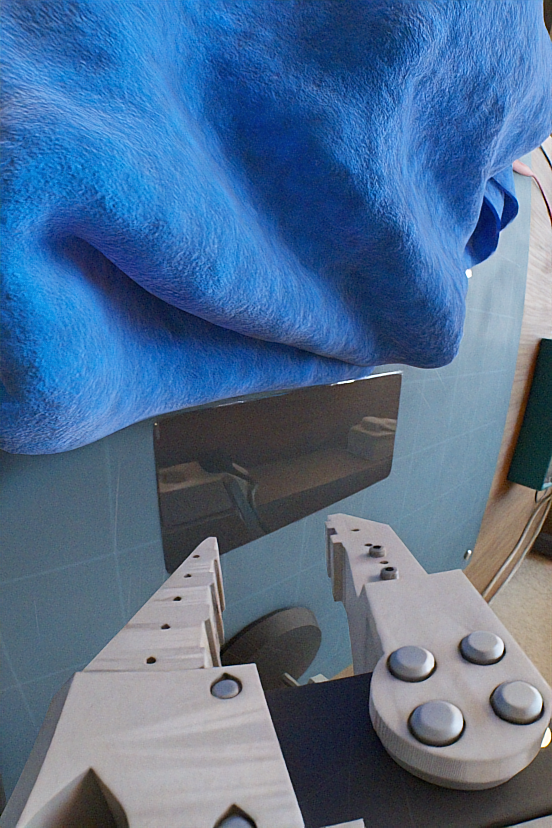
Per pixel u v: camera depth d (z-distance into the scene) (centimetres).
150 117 7.2
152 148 7.0
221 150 10.7
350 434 21.8
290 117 10.4
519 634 55.2
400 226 13.1
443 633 5.0
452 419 30.3
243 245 10.2
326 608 25.0
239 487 17.5
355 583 8.0
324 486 21.4
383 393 23.0
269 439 18.0
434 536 33.9
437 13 9.4
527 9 10.8
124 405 10.1
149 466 14.5
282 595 21.6
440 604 5.6
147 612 7.7
